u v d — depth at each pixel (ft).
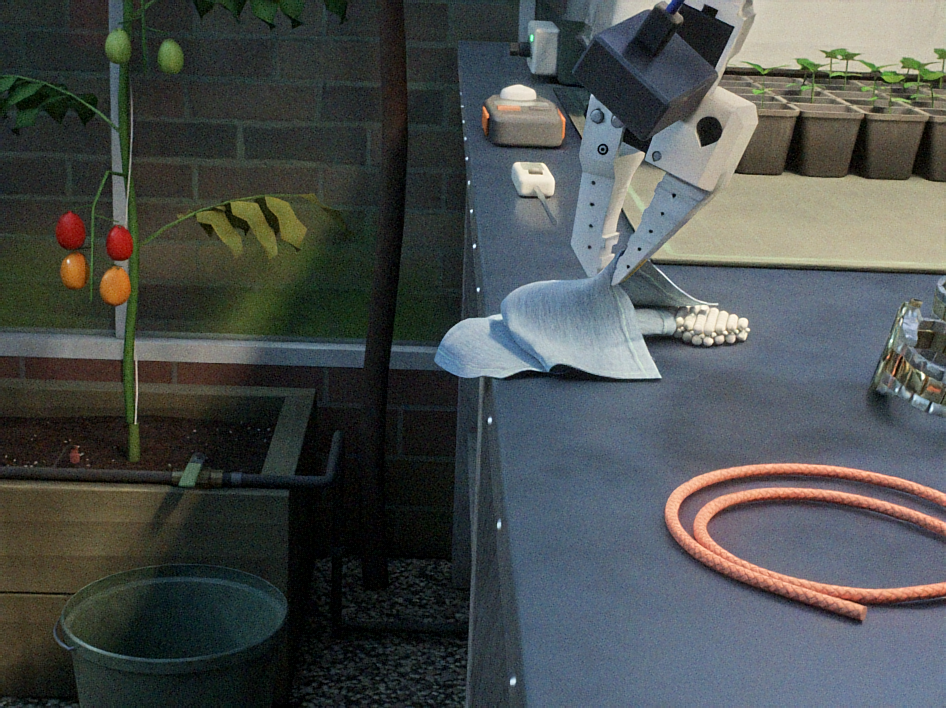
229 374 8.269
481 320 2.516
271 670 5.995
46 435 7.733
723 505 1.807
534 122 4.403
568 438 2.045
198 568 6.433
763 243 3.220
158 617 6.420
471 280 7.741
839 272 3.053
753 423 2.135
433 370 8.282
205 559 6.750
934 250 3.220
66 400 7.971
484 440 4.657
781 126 3.993
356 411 8.333
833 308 2.773
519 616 1.536
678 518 1.793
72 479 6.703
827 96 4.352
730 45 2.199
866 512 1.833
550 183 3.673
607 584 1.611
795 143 4.099
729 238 3.255
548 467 1.938
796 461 1.994
